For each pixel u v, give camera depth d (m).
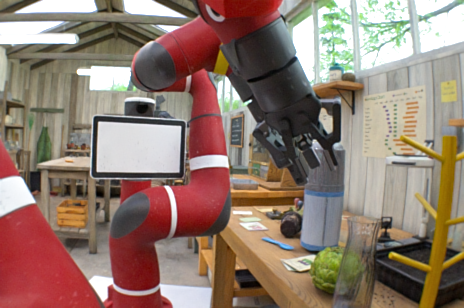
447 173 0.403
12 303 0.180
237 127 3.663
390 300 0.571
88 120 6.010
